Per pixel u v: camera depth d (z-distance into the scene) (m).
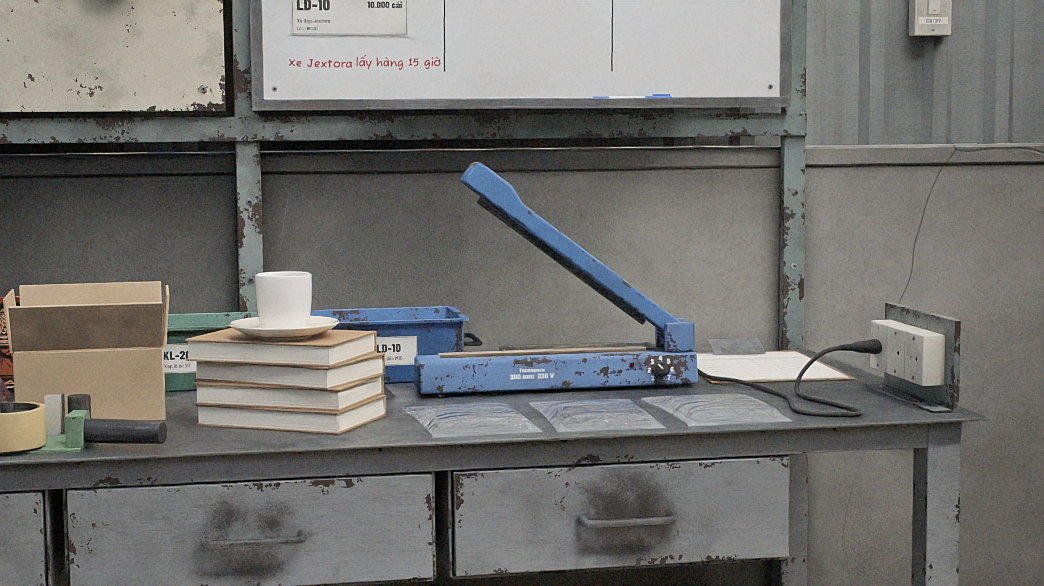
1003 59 3.079
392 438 2.134
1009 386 3.041
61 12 2.612
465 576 2.176
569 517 2.177
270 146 2.843
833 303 2.960
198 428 2.215
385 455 2.123
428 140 2.908
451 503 2.163
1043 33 3.105
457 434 2.157
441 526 2.236
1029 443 3.060
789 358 2.783
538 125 2.792
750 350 2.842
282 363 2.172
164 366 2.512
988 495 3.055
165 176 2.720
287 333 2.164
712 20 2.811
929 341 2.297
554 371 2.475
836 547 3.009
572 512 2.177
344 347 2.195
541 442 2.160
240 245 2.725
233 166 2.733
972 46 3.080
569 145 2.957
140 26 2.637
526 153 2.824
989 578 3.073
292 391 2.184
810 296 2.950
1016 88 3.106
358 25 2.699
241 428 2.212
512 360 2.464
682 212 2.890
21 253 2.688
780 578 2.877
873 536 3.020
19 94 2.613
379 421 2.256
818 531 2.999
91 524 2.062
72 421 2.069
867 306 2.973
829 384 2.539
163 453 2.048
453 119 2.764
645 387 2.525
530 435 2.146
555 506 2.172
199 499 2.084
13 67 2.607
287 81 2.688
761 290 2.932
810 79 3.012
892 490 3.018
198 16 2.652
